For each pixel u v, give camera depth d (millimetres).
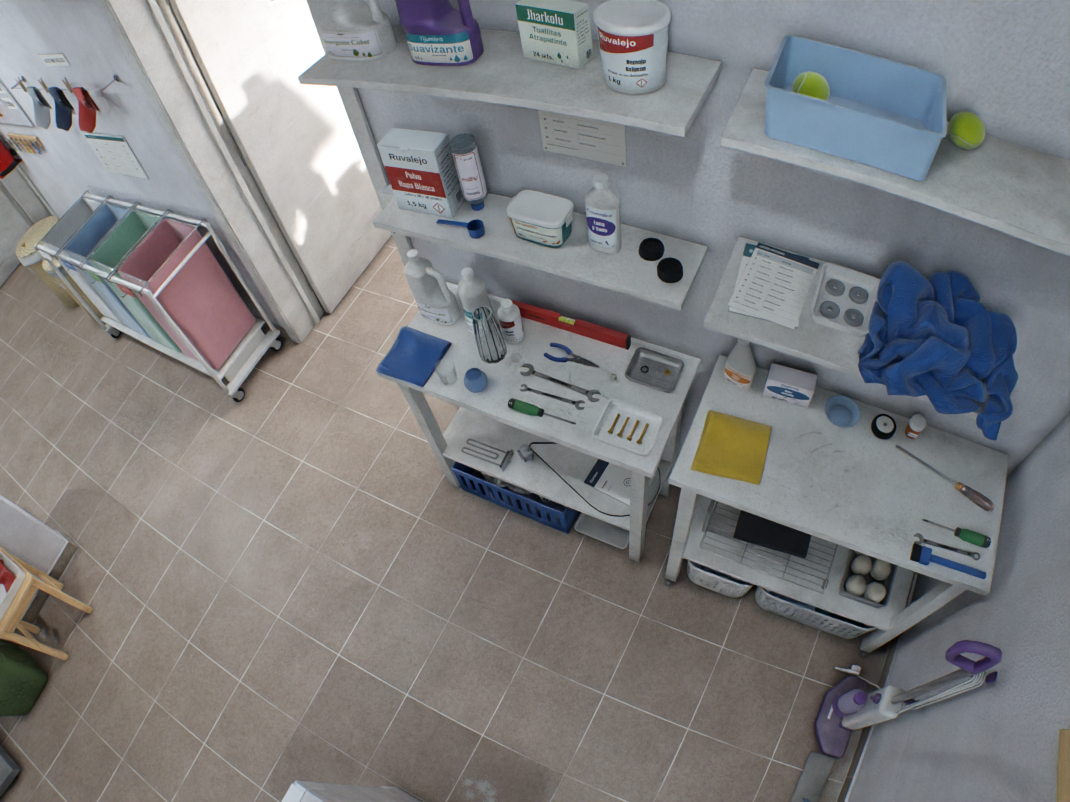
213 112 2288
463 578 2509
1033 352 1231
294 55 2494
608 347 1959
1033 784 919
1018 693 1082
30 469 3118
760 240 1431
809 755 1945
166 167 2444
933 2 812
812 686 2086
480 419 2537
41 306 3923
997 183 863
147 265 2674
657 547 2471
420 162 1563
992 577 1358
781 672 2136
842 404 1684
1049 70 794
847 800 1769
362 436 2929
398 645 2390
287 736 2226
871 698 1663
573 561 2489
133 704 2332
